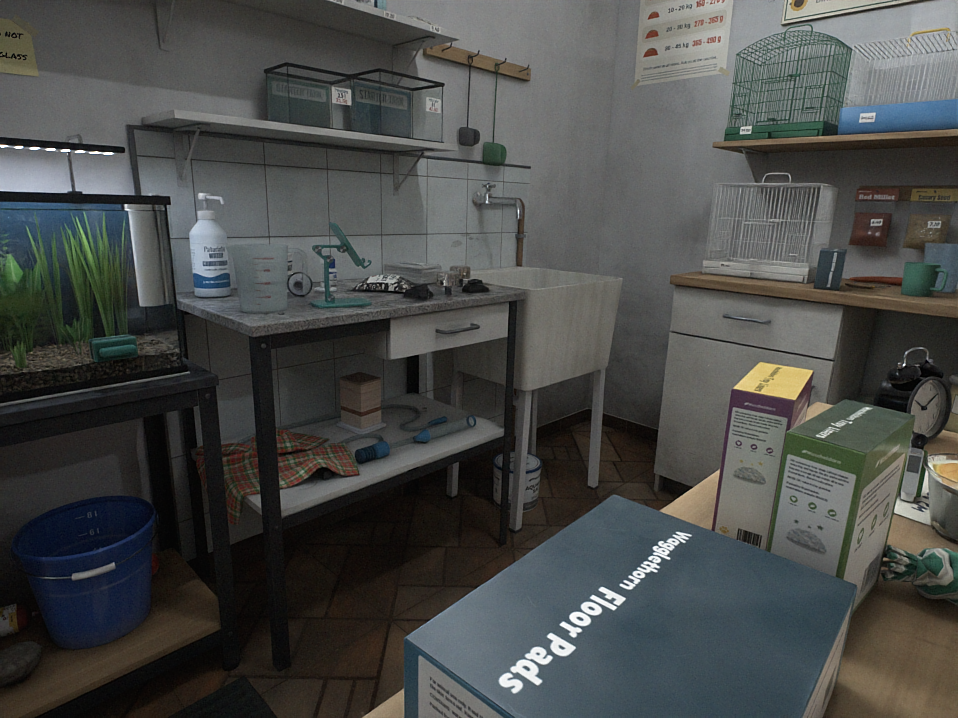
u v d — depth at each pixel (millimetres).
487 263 2383
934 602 518
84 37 1323
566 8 2428
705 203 2544
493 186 2197
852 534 438
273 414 1274
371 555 1903
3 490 1382
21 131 1278
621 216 2837
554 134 2531
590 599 384
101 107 1371
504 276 2292
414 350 1523
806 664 334
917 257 2057
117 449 1541
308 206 1781
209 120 1335
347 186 1862
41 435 1051
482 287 1710
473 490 2356
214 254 1461
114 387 1155
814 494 447
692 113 2521
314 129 1517
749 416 557
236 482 1452
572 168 2665
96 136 1375
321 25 1685
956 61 1877
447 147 1840
